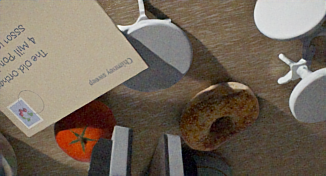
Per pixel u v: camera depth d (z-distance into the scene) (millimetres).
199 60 381
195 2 338
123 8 329
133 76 289
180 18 346
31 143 414
